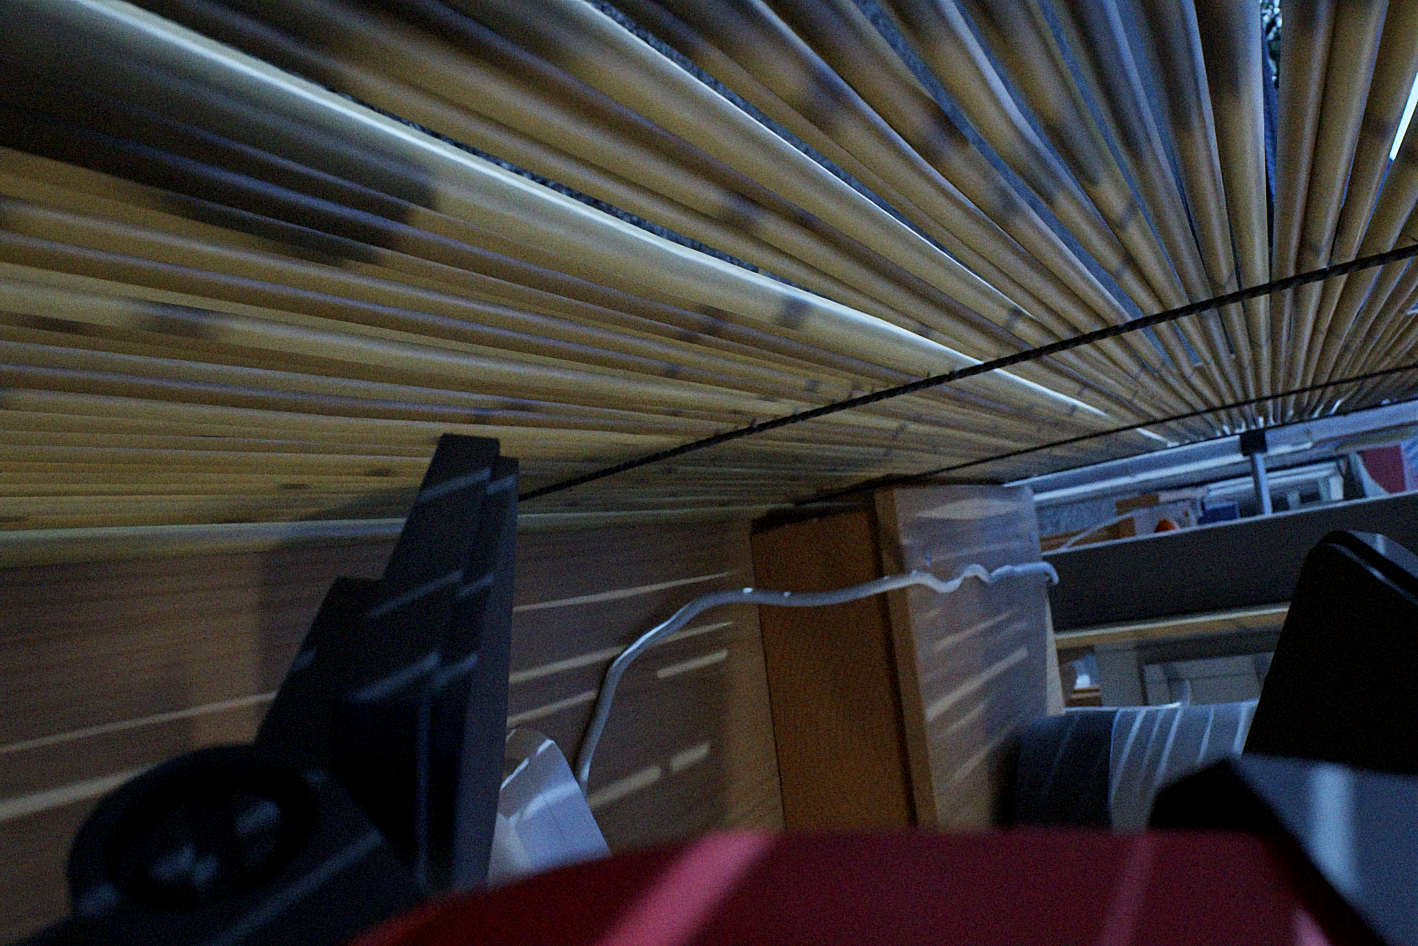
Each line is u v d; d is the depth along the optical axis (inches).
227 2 2.65
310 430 7.01
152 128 3.07
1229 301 8.35
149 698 10.49
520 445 9.62
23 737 9.41
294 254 4.23
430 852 2.22
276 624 11.93
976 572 24.08
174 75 2.83
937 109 4.02
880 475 20.87
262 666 11.69
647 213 4.48
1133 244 6.31
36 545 9.28
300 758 1.98
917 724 20.38
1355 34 3.94
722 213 4.69
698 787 19.53
